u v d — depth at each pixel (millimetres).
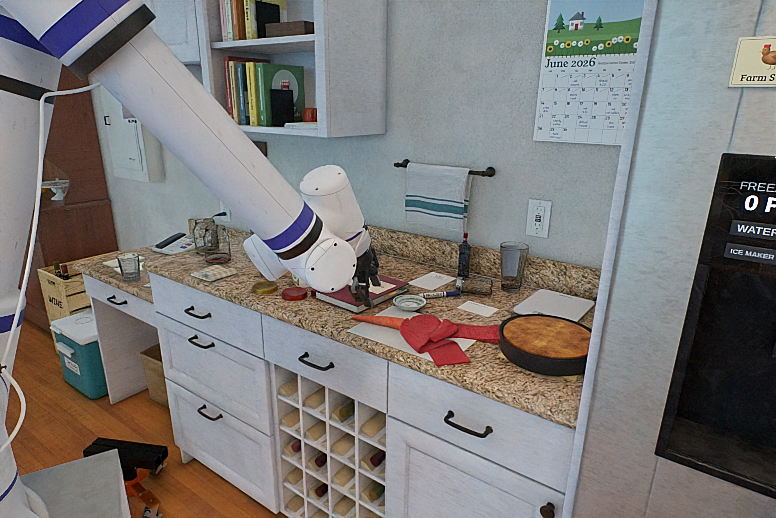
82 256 3082
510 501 1106
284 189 773
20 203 702
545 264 1547
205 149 684
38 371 2769
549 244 1546
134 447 1827
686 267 609
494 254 1642
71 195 2974
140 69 613
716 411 719
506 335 1154
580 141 1404
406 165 1707
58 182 3175
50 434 2256
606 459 735
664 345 647
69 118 2885
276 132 1701
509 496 1104
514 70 1473
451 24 1551
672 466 681
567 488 973
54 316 2832
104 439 1867
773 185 537
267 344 1485
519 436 1040
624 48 1285
